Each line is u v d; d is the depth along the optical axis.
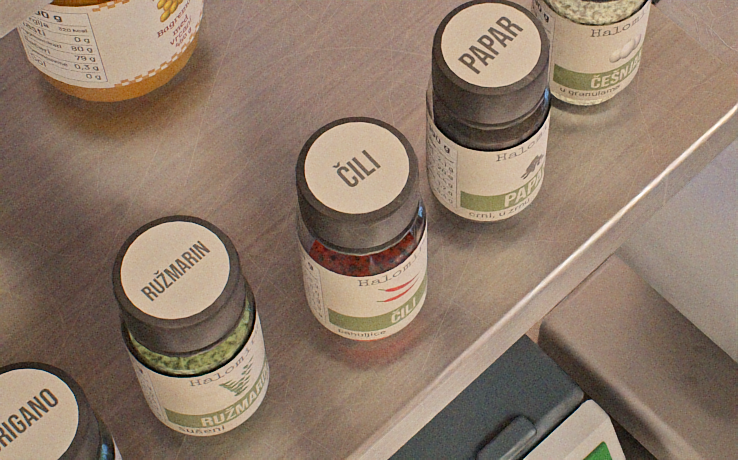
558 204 0.708
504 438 1.091
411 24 0.747
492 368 1.126
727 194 1.020
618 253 1.018
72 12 0.655
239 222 0.699
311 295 0.651
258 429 0.657
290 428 0.658
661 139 0.724
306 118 0.723
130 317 0.570
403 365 0.672
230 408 0.627
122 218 0.698
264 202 0.703
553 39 0.687
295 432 0.657
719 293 0.979
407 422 0.672
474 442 1.102
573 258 0.697
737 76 0.740
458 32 0.624
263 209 0.702
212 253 0.579
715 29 1.399
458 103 0.622
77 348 0.671
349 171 0.594
